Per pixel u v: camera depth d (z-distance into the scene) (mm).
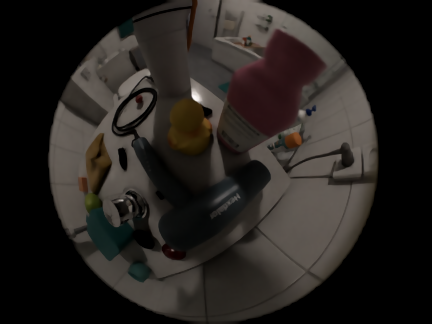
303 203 164
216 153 207
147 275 103
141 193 181
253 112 82
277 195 206
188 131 146
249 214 194
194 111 118
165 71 134
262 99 65
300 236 104
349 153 67
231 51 905
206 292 83
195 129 158
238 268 131
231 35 938
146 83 221
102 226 83
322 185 142
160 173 149
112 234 93
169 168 194
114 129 192
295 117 63
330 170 140
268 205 201
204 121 180
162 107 212
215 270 155
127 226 150
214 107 222
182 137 159
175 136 163
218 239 181
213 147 208
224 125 145
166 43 73
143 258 146
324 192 125
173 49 92
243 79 64
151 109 204
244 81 64
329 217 75
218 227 121
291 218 162
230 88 84
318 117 350
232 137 153
